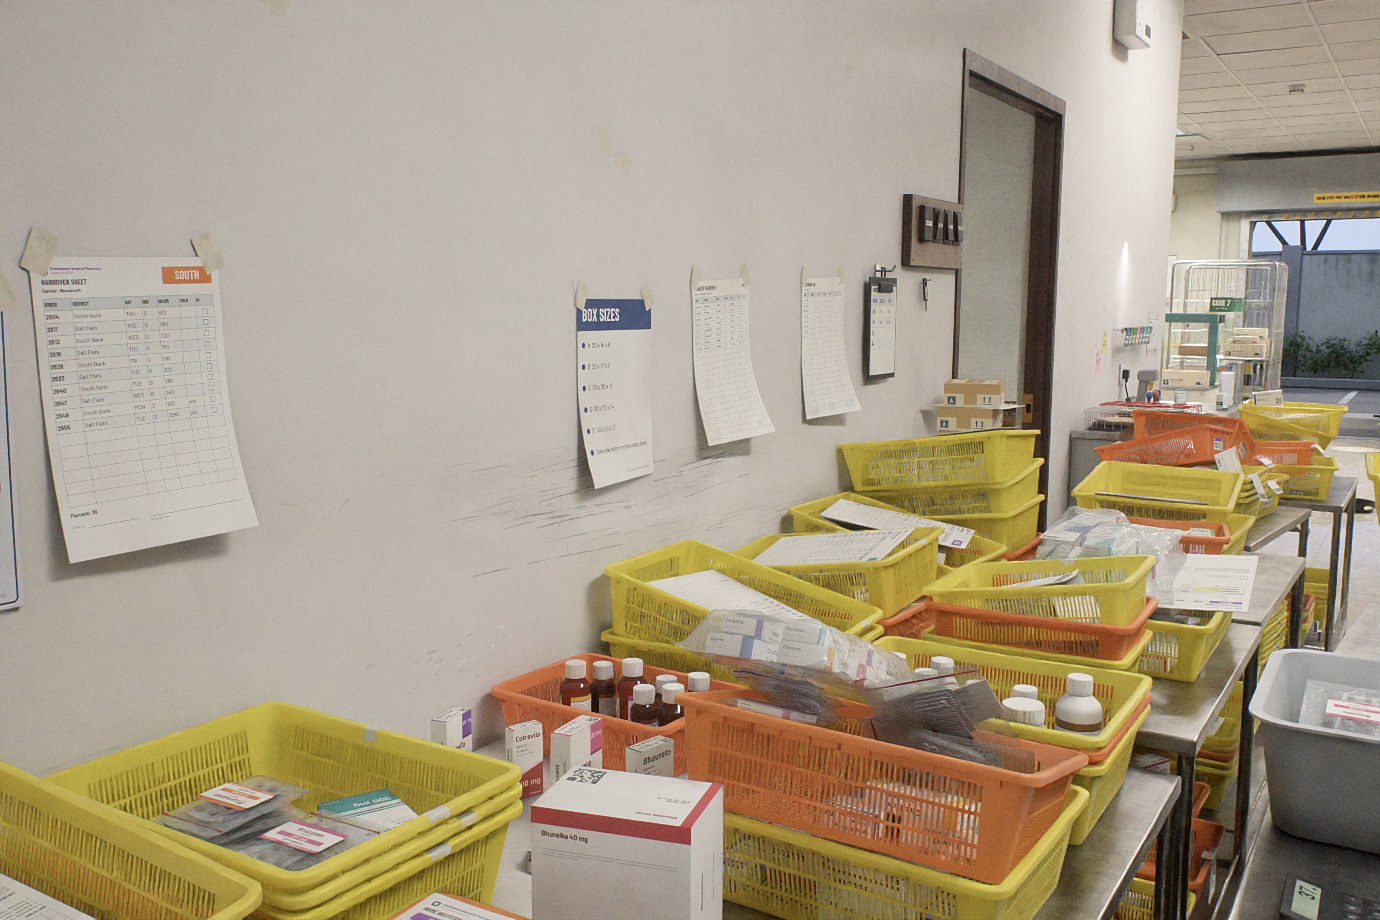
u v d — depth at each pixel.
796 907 1.308
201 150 1.322
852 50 2.698
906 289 3.069
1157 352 5.815
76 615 1.238
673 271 2.140
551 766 1.502
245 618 1.414
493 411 1.758
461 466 1.709
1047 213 4.173
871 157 2.827
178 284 1.307
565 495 1.919
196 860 1.010
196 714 1.367
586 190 1.909
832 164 2.654
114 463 1.251
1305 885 1.333
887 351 2.938
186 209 1.311
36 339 1.182
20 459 1.178
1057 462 4.420
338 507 1.522
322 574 1.508
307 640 1.495
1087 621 1.848
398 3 1.548
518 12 1.744
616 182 1.976
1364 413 15.540
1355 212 12.358
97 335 1.233
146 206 1.271
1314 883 1.343
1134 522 2.634
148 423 1.285
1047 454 4.277
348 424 1.526
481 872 1.224
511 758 1.584
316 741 1.399
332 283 1.488
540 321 1.835
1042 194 4.187
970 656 1.783
